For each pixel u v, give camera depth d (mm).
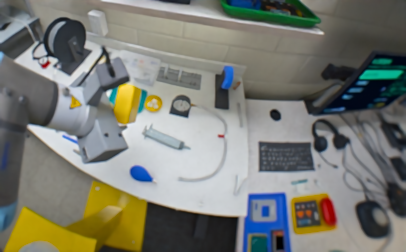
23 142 76
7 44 715
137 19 621
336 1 307
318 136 266
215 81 546
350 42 319
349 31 311
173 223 359
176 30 583
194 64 615
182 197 202
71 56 602
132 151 326
